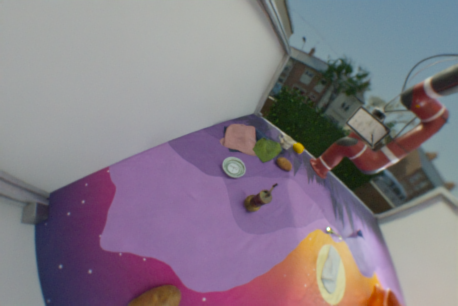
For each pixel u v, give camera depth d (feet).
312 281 0.448
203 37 0.660
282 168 1.636
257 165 1.531
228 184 1.125
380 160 0.924
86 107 0.316
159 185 0.796
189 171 1.053
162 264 0.369
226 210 0.889
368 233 1.017
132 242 0.378
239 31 0.831
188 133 1.469
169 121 1.050
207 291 0.327
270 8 0.665
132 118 0.663
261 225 0.867
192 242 0.570
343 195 1.772
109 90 0.398
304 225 0.970
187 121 1.295
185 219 0.687
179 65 0.714
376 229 1.145
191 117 1.308
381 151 0.940
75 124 0.288
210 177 1.105
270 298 0.341
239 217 0.874
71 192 0.297
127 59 0.383
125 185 0.624
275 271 0.525
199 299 0.273
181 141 1.310
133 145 0.803
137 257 0.327
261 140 1.873
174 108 0.997
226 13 0.585
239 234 0.742
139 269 0.280
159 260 0.380
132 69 0.449
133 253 0.332
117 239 0.335
